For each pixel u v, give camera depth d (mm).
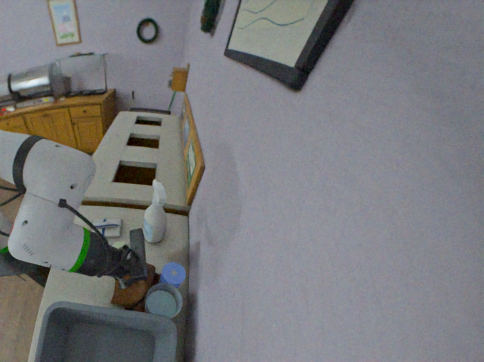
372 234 74
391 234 59
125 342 596
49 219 258
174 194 767
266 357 199
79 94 1511
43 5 668
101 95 1532
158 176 810
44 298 643
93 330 607
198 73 575
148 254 705
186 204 748
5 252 648
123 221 757
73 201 273
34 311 1524
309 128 114
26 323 1486
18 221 252
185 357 574
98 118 1700
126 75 1495
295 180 156
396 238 56
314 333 129
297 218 161
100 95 1533
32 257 280
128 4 718
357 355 80
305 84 98
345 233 99
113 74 1487
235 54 202
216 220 441
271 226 215
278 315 190
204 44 433
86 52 1087
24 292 1580
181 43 1040
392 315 59
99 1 689
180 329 614
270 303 210
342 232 102
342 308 101
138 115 1110
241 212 306
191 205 740
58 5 686
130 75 1493
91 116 1684
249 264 275
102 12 787
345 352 91
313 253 139
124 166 973
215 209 450
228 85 292
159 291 574
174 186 787
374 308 72
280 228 195
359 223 84
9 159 210
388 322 61
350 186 86
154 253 706
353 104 61
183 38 985
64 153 226
